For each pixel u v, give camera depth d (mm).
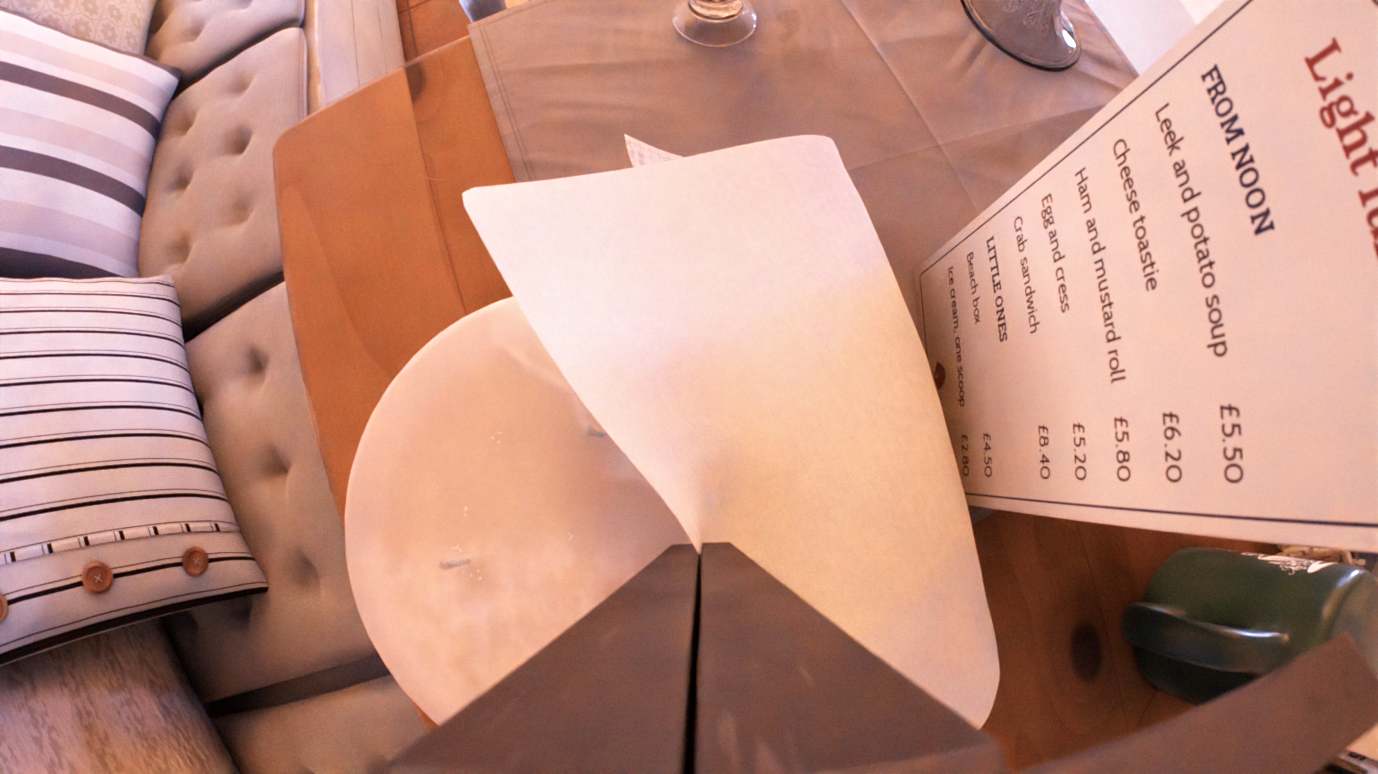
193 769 316
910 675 128
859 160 227
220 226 468
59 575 227
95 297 340
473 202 104
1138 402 95
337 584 421
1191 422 79
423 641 130
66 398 275
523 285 105
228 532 391
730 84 231
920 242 222
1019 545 206
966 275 173
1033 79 239
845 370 146
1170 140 78
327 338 211
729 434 135
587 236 124
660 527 136
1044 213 126
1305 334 53
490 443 138
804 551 131
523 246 109
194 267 457
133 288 392
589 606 133
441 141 225
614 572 135
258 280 476
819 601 128
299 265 215
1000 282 152
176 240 467
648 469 107
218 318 495
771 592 69
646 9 237
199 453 393
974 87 236
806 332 147
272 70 500
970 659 140
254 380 458
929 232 223
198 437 403
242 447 430
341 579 422
